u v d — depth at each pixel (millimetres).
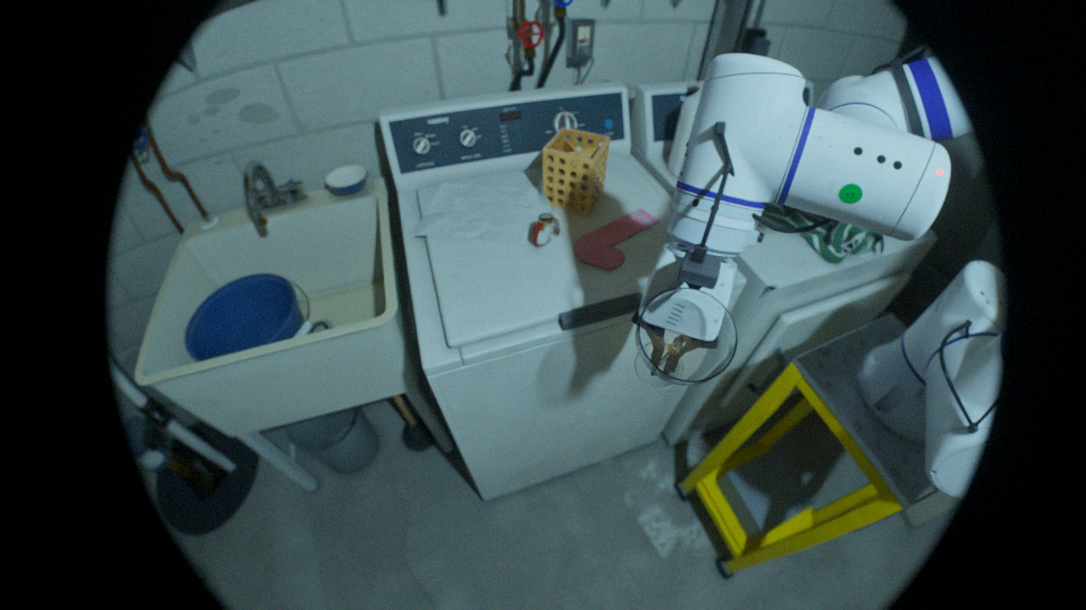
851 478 1415
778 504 1069
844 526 675
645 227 895
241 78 851
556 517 1332
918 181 297
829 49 1364
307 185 1118
